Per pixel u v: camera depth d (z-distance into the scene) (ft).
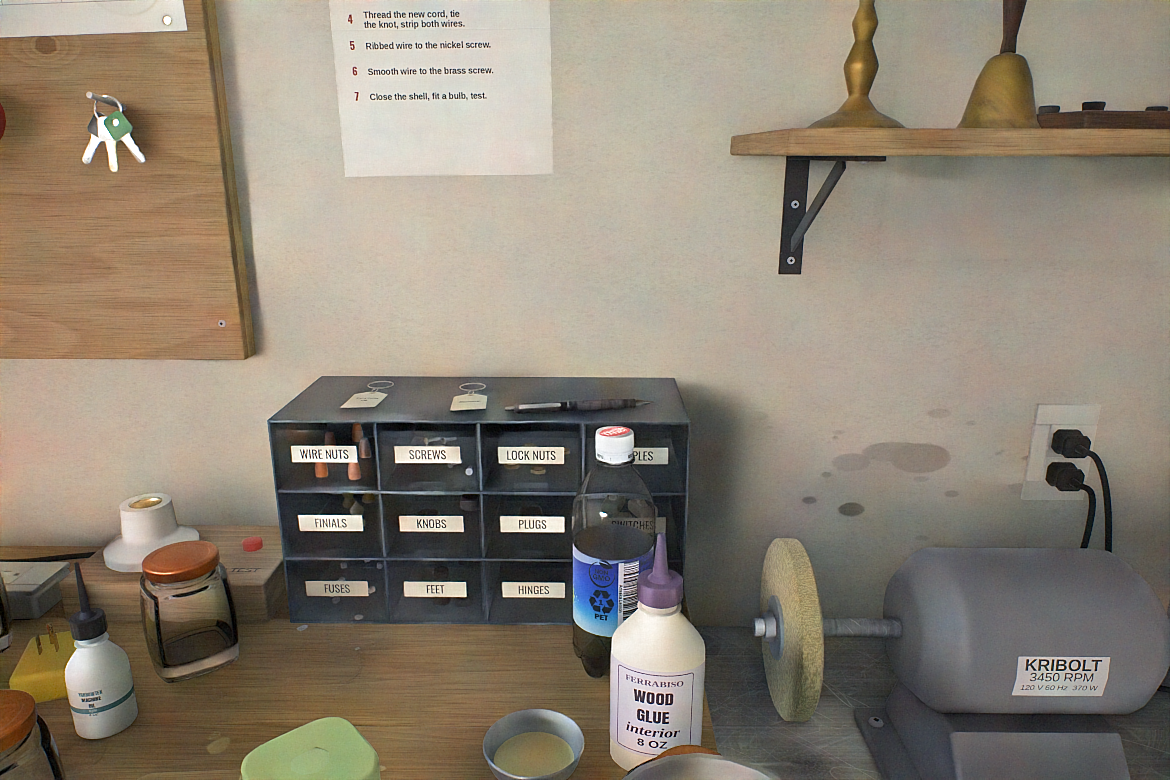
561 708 2.229
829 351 2.933
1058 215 2.788
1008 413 2.993
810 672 2.048
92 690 2.062
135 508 2.758
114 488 3.116
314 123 2.728
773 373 2.959
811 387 2.972
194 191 2.700
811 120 2.709
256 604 2.602
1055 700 2.108
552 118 2.715
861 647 3.075
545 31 2.637
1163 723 2.667
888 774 2.392
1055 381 2.956
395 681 2.341
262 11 2.631
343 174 2.774
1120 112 2.121
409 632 2.581
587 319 2.909
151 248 2.755
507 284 2.876
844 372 2.955
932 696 2.175
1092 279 2.849
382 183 2.781
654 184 2.773
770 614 2.289
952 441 3.026
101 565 2.691
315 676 2.363
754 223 2.807
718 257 2.841
